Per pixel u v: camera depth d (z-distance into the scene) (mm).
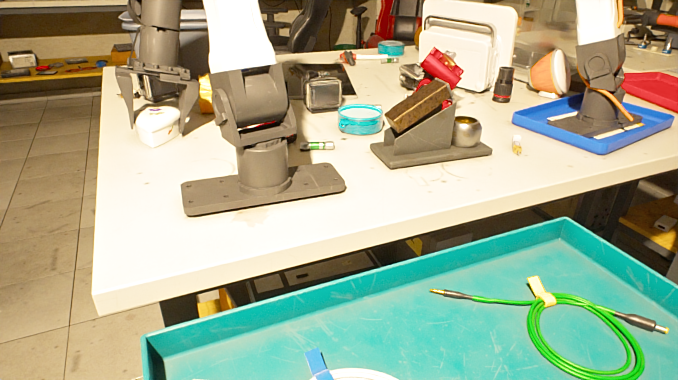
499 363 374
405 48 1413
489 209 594
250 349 380
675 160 737
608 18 730
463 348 387
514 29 918
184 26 935
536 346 386
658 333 408
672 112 923
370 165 662
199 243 482
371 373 354
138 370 1290
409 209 555
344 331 400
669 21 1571
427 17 1019
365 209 552
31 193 2148
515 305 435
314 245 496
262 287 1008
